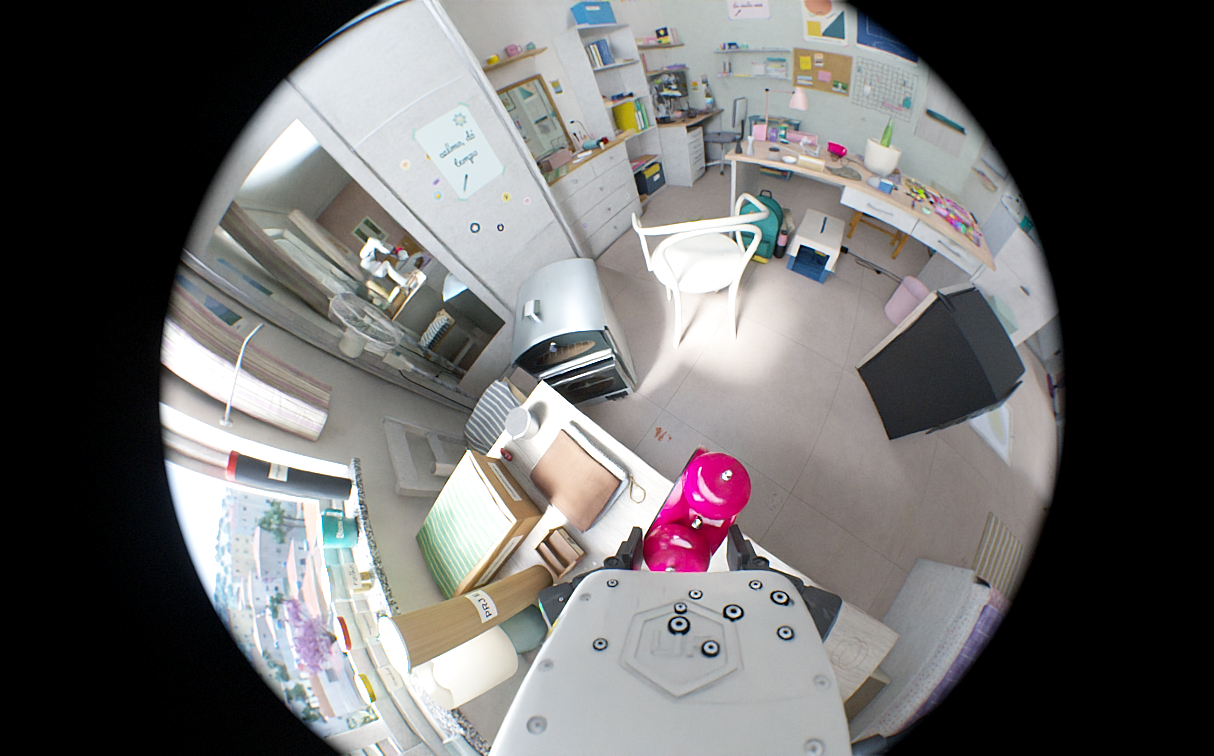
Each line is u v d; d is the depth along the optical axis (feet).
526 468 1.762
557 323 2.711
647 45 2.708
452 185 2.462
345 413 1.848
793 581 0.249
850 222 4.005
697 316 4.562
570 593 0.326
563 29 1.850
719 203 5.892
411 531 1.535
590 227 5.328
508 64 2.098
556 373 3.415
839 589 1.972
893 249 3.382
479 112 1.921
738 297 4.424
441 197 2.461
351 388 2.230
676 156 5.864
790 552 2.534
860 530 2.202
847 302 3.526
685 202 6.377
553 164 4.212
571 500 1.488
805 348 3.577
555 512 1.553
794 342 3.691
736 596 0.211
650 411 4.138
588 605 0.235
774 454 3.184
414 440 2.699
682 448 3.720
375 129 1.121
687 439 3.748
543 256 4.567
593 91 3.273
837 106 2.413
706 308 4.567
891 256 3.332
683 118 4.957
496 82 2.311
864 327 3.231
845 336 3.343
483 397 3.310
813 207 4.742
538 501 1.624
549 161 4.102
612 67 3.046
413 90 1.066
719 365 4.036
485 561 1.202
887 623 1.228
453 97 1.505
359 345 2.019
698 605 0.213
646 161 5.814
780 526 2.747
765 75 2.842
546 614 0.272
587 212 4.984
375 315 2.094
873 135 2.341
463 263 3.390
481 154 2.437
